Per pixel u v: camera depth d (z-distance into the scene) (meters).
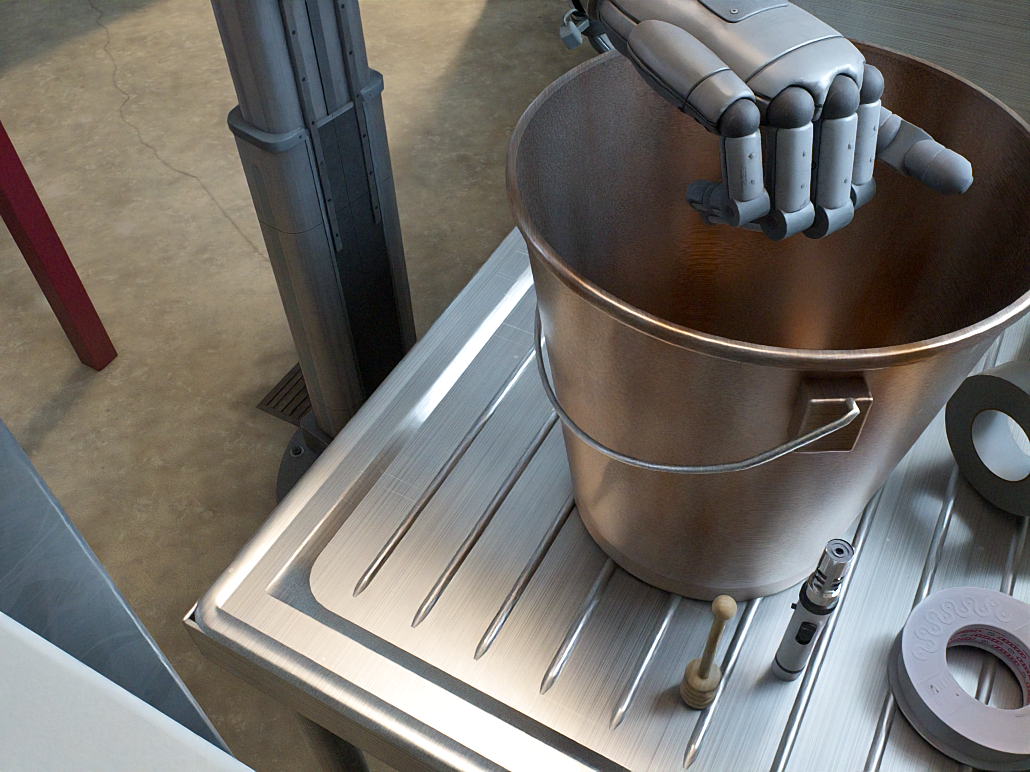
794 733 0.521
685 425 0.424
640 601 0.581
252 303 2.087
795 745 0.519
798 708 0.530
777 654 0.537
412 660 0.557
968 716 0.497
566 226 0.549
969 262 0.497
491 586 0.592
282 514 0.623
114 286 2.139
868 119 0.359
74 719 0.165
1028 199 0.450
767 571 0.543
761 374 0.376
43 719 0.165
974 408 0.603
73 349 2.007
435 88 2.666
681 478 0.465
